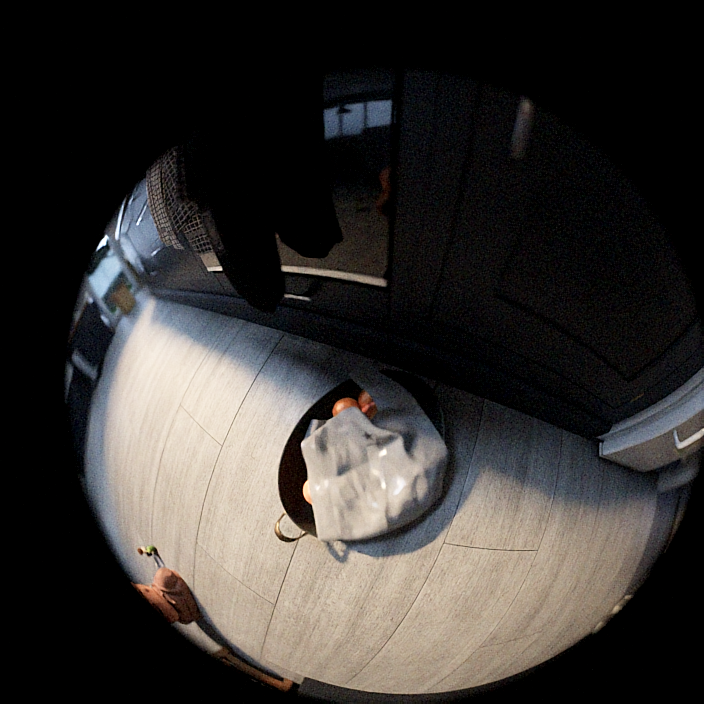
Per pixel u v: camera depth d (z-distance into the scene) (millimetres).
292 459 378
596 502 334
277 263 217
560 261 158
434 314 338
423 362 451
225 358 518
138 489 259
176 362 510
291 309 455
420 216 189
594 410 338
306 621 217
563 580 227
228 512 333
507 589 262
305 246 267
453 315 323
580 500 349
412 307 343
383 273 282
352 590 283
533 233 150
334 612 246
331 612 245
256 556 294
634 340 148
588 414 354
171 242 178
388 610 258
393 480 333
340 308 412
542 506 360
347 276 308
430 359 431
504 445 435
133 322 699
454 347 395
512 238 166
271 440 425
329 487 311
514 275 216
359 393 461
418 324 377
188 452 382
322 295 390
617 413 290
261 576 268
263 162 91
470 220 170
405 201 175
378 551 333
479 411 471
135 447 333
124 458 285
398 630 223
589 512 324
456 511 372
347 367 511
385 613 253
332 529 286
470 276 243
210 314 611
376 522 294
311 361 517
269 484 381
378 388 385
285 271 349
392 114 59
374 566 316
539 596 221
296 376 497
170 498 302
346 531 288
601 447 365
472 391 480
